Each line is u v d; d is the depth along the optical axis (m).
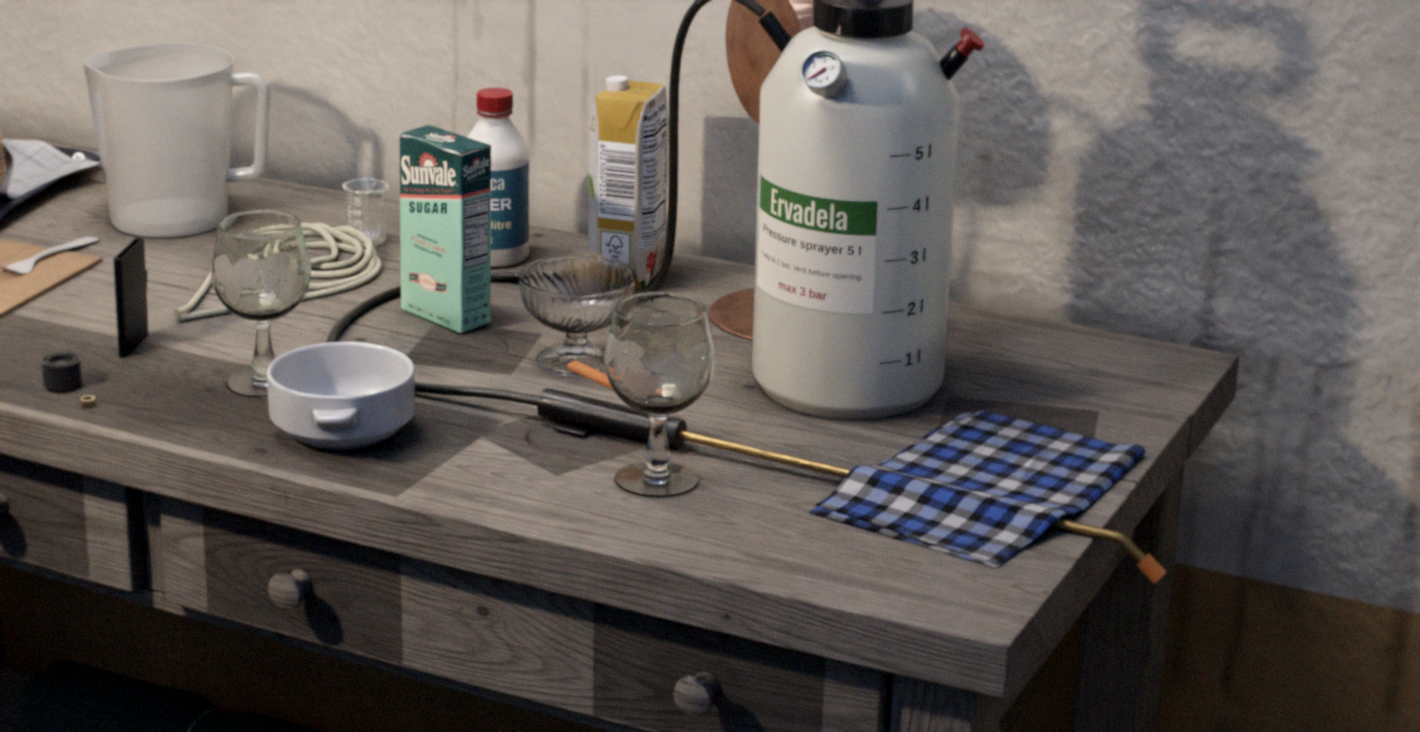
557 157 2.844
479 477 2.254
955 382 2.464
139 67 2.847
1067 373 2.491
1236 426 2.601
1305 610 2.630
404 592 2.261
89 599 3.360
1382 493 2.554
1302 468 2.583
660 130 2.636
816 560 2.121
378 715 3.206
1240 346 2.572
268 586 2.290
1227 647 2.681
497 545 2.170
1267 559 2.631
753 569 2.105
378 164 2.948
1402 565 2.567
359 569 2.275
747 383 2.454
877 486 2.223
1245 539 2.635
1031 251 2.639
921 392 2.392
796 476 2.268
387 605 2.274
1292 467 2.588
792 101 2.301
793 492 2.239
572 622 2.193
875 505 2.205
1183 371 2.500
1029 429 2.355
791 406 2.399
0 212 2.813
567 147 2.835
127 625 3.345
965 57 2.322
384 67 2.904
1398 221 2.460
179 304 2.615
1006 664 1.998
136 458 2.314
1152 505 2.519
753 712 2.143
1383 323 2.499
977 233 2.659
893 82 2.283
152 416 2.359
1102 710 2.613
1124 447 2.315
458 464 2.278
